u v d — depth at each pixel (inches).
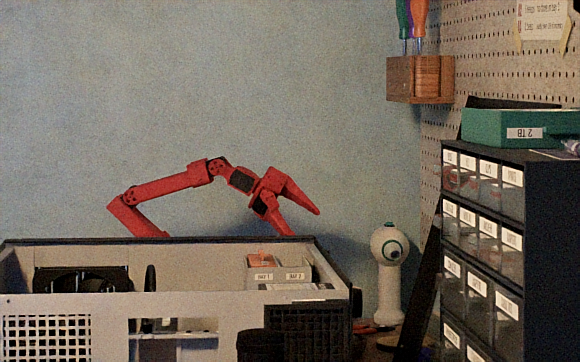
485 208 43.33
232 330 54.65
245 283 67.06
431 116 84.83
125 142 89.78
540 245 38.24
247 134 90.37
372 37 90.54
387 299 87.94
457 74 76.87
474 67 72.20
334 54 90.43
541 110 47.47
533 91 60.08
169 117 89.89
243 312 54.63
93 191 89.86
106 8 89.03
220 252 69.20
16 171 89.37
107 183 89.89
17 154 89.29
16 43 88.75
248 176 78.17
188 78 89.79
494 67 67.56
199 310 54.49
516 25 62.71
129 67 89.44
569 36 54.41
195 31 89.60
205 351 55.19
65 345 54.89
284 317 55.18
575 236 38.30
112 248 68.75
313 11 90.10
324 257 64.76
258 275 65.01
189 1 89.42
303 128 90.63
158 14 89.33
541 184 38.11
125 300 54.23
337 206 91.21
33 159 89.40
